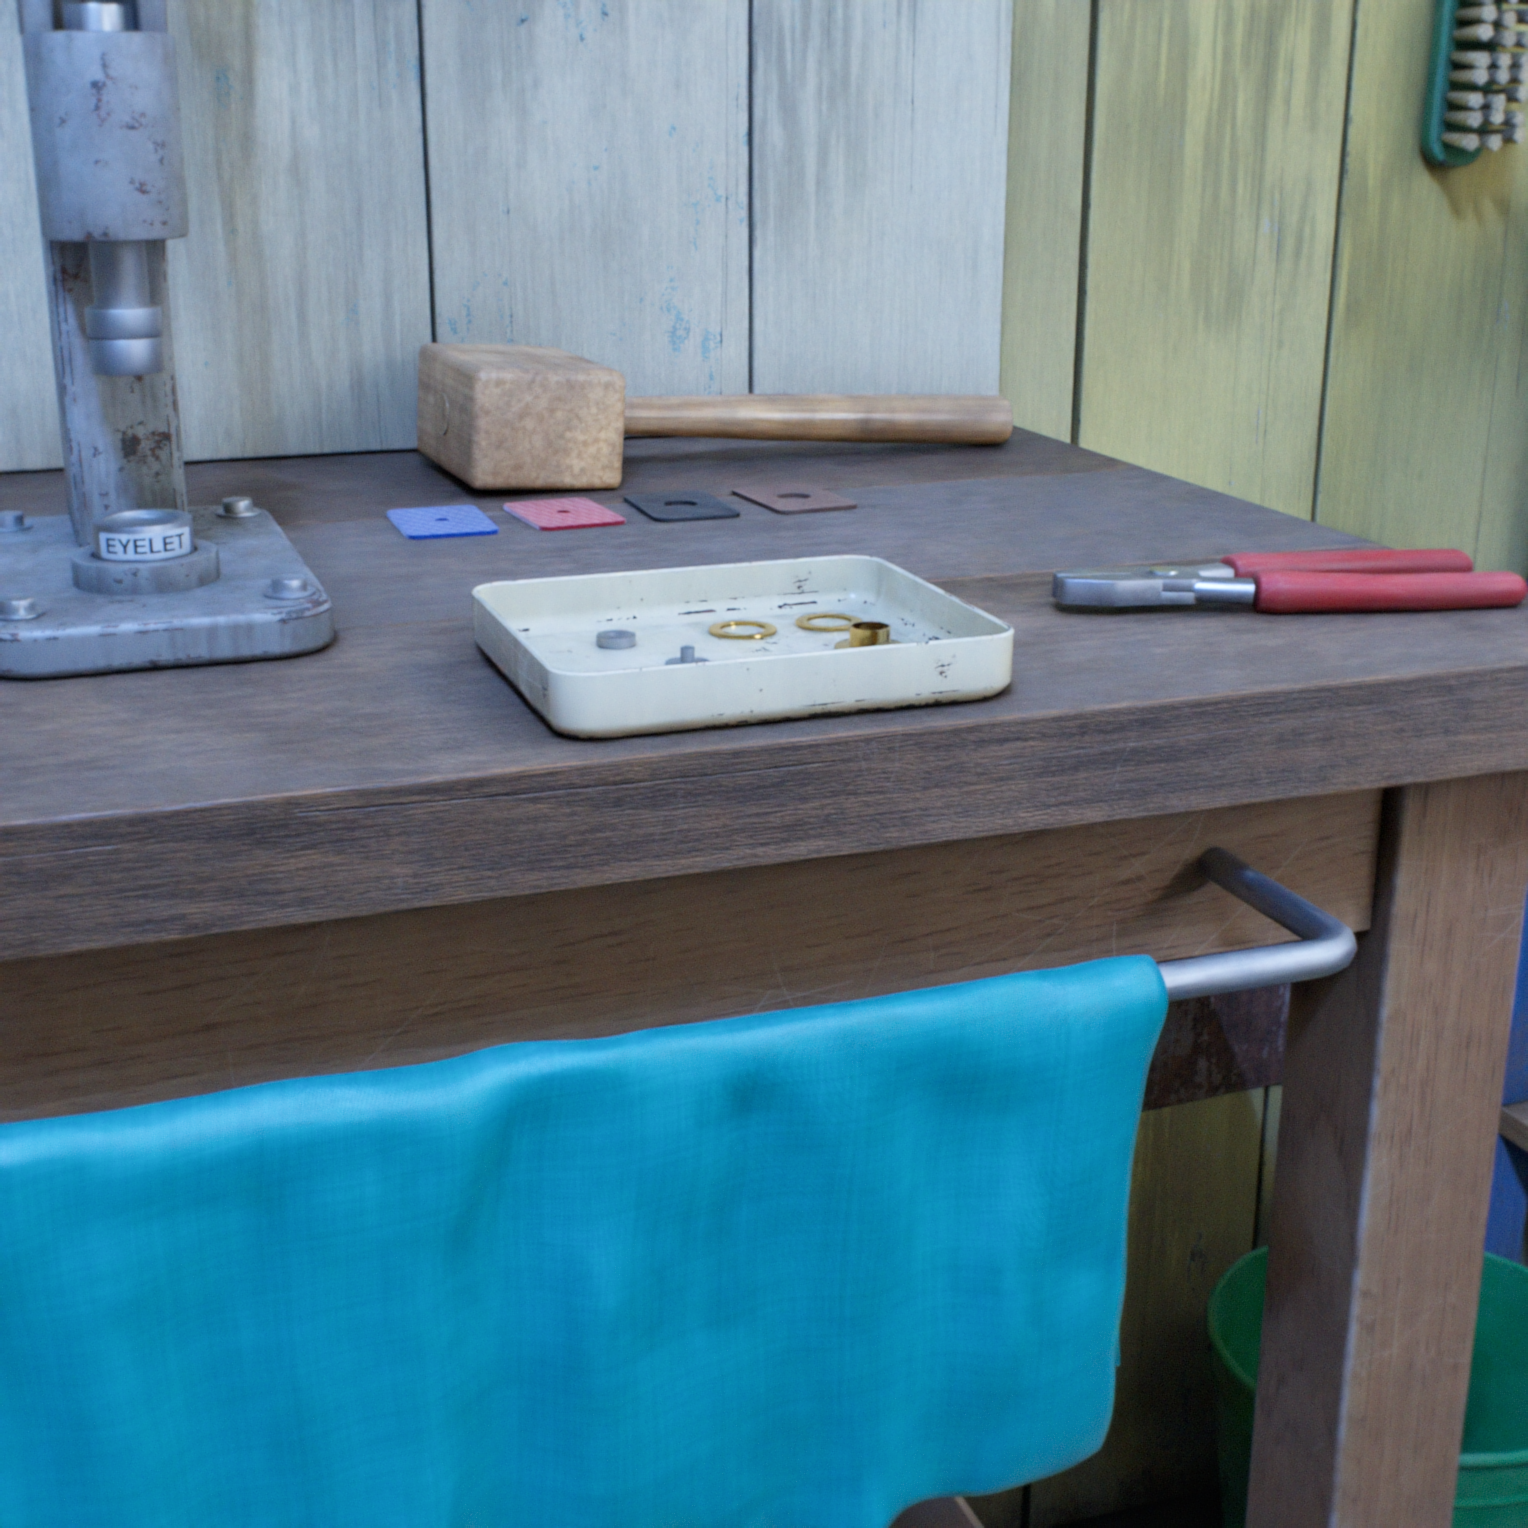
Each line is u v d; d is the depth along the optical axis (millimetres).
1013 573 835
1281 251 1269
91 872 563
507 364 985
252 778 586
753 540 893
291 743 617
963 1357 640
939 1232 630
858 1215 610
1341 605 764
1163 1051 1413
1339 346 1305
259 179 1042
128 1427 548
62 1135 528
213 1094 547
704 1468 617
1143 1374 1491
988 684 654
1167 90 1214
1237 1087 1443
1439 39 1250
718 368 1151
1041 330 1233
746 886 677
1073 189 1214
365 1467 578
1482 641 731
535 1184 581
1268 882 702
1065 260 1225
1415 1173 798
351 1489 577
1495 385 1352
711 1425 615
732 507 952
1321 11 1233
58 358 776
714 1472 620
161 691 670
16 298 1020
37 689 672
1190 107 1222
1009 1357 637
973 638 648
